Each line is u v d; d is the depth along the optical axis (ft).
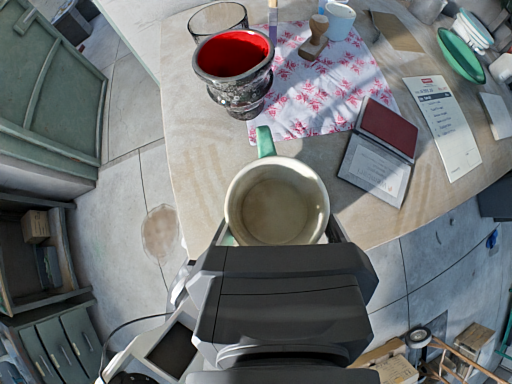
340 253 0.367
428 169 0.870
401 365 2.455
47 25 1.393
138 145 3.944
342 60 0.953
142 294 3.570
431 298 3.320
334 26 0.835
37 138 1.964
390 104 0.914
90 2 4.022
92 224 3.781
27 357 0.876
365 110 0.859
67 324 2.310
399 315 3.328
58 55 2.171
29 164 1.919
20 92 1.391
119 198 3.822
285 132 0.910
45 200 2.799
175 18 1.056
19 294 2.041
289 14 1.016
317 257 0.365
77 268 3.668
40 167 2.203
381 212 0.856
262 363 0.200
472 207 3.506
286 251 0.387
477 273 3.275
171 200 3.774
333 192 0.875
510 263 3.147
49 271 2.897
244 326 0.256
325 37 0.892
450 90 0.918
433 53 0.968
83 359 2.190
